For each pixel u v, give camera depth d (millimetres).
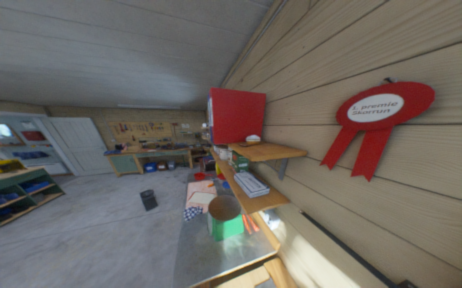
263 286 461
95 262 1009
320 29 276
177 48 619
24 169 1625
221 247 580
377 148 206
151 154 2693
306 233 391
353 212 260
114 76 960
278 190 508
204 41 569
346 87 243
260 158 298
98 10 413
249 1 388
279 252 561
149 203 1595
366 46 209
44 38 542
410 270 193
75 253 1082
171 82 1103
